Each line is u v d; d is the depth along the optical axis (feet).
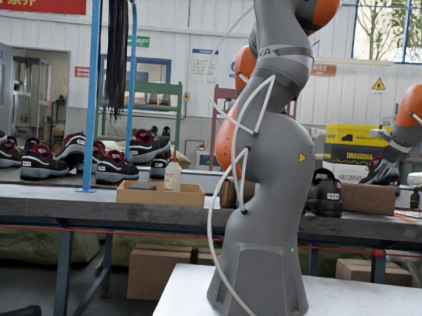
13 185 5.716
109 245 8.656
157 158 7.386
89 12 22.028
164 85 16.261
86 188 5.555
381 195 5.358
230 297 3.211
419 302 3.835
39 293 8.781
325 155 9.234
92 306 8.288
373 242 5.933
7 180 6.132
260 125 3.301
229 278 3.356
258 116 3.391
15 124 28.696
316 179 5.370
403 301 3.819
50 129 34.807
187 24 22.148
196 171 9.260
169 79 22.286
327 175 5.266
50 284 9.270
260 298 3.102
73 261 10.201
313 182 5.223
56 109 34.678
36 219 5.821
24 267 10.233
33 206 4.902
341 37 22.355
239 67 4.855
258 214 3.273
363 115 22.514
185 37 22.175
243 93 3.545
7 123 21.905
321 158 20.431
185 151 21.105
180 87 15.118
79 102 22.165
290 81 3.453
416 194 5.402
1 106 21.170
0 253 10.071
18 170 7.359
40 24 21.996
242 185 3.284
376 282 5.788
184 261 8.701
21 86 30.727
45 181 6.255
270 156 3.216
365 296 3.846
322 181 4.963
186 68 22.169
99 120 22.158
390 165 5.383
